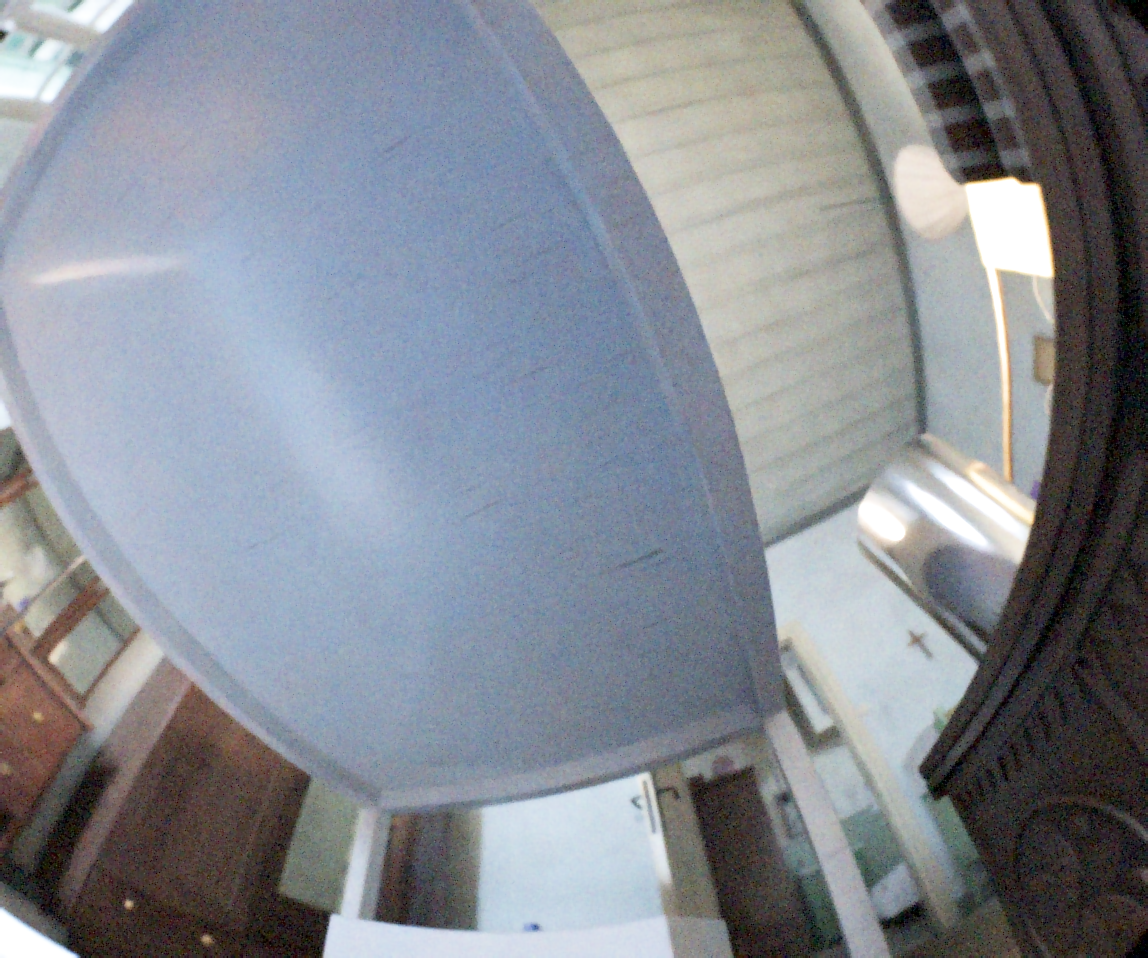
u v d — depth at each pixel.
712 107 1.717
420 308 0.361
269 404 0.392
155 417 0.387
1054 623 0.121
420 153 0.296
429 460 0.427
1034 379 1.292
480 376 0.391
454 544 0.471
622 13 1.422
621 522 0.465
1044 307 0.293
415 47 0.243
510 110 0.281
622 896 1.363
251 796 0.912
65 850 0.314
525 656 0.555
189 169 0.267
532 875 1.619
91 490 0.426
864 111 1.534
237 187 0.288
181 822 0.633
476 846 1.879
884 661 1.755
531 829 1.890
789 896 1.850
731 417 0.364
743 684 0.616
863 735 1.490
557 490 0.445
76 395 0.360
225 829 0.748
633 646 0.554
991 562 0.266
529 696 0.597
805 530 2.950
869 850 2.020
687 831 1.285
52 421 0.371
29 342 0.309
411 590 0.500
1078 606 0.098
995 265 0.353
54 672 0.669
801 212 1.984
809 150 1.778
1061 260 0.066
